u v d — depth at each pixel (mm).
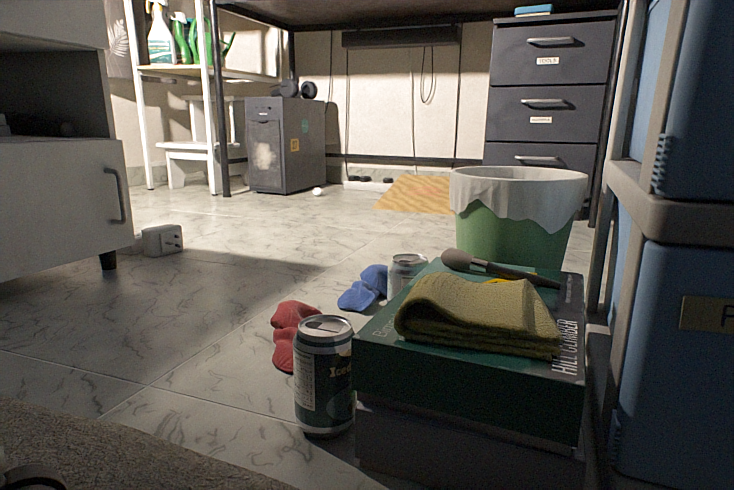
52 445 468
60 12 825
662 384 348
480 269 594
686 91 303
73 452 458
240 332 728
